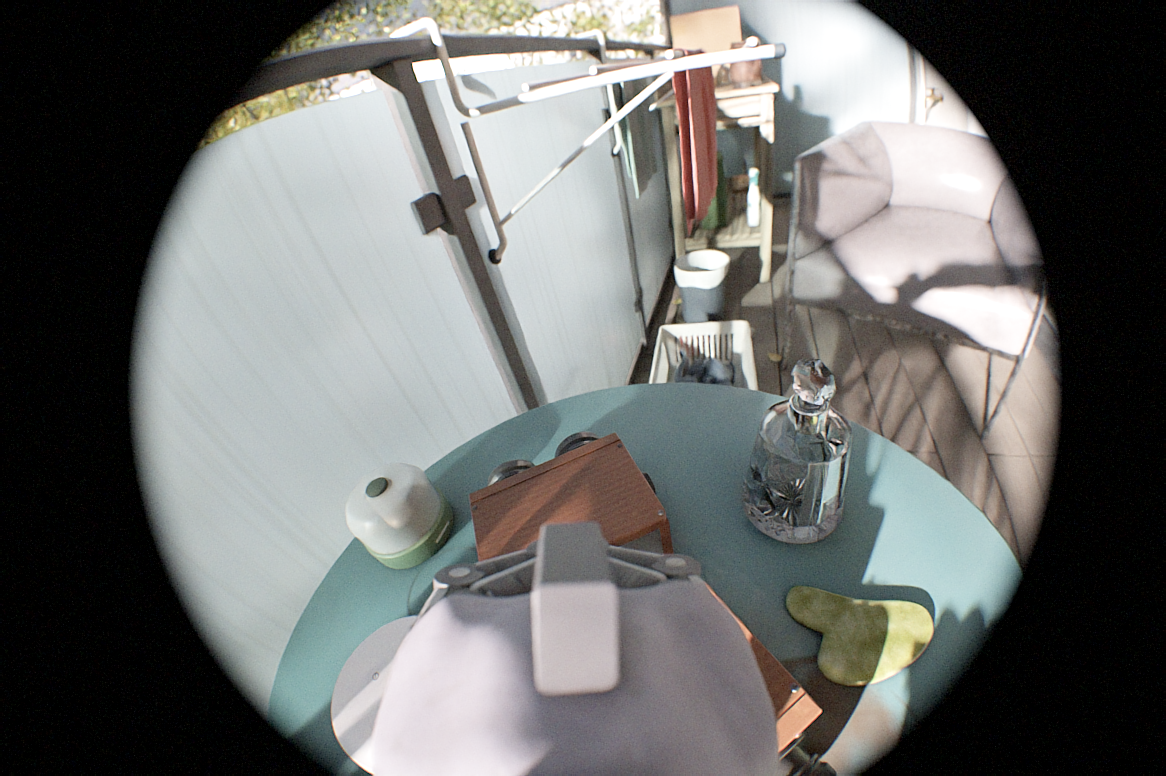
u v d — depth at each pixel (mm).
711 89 693
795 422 246
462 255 575
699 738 64
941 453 1050
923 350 1379
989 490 925
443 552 336
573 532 90
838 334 1550
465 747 61
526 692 67
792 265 1205
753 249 2295
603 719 63
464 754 60
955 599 222
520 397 745
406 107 452
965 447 1042
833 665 212
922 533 262
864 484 303
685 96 573
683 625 89
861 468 315
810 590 248
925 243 1004
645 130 977
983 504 904
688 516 317
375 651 236
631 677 71
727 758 65
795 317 1696
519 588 117
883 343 1454
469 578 122
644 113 954
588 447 306
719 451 360
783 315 1725
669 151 1714
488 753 58
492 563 132
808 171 1026
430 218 514
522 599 97
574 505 269
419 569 327
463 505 372
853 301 1127
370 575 330
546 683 67
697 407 408
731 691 80
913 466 304
